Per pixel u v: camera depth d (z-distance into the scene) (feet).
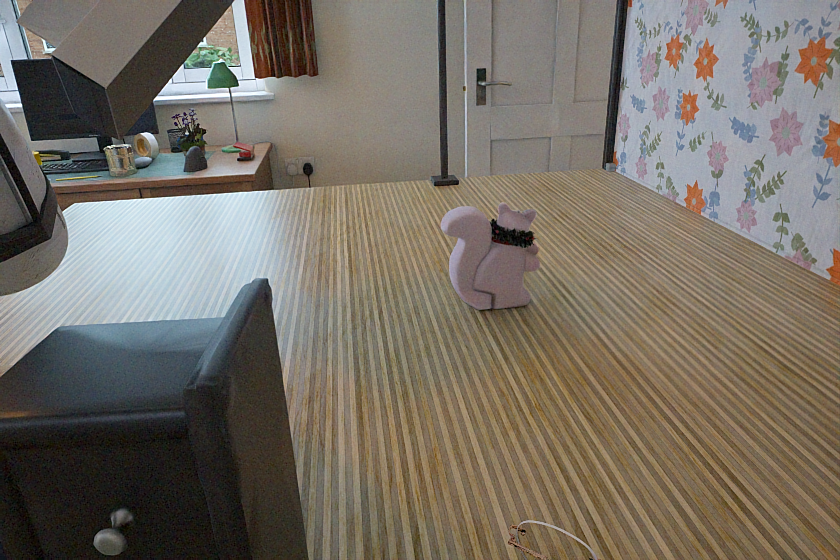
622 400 1.946
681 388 1.997
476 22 7.848
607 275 2.895
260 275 3.053
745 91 3.214
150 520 0.866
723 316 2.460
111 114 1.898
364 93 9.562
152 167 8.063
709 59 3.503
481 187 4.527
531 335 2.370
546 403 1.946
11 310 2.765
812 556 1.364
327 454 1.751
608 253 3.165
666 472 1.632
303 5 8.596
